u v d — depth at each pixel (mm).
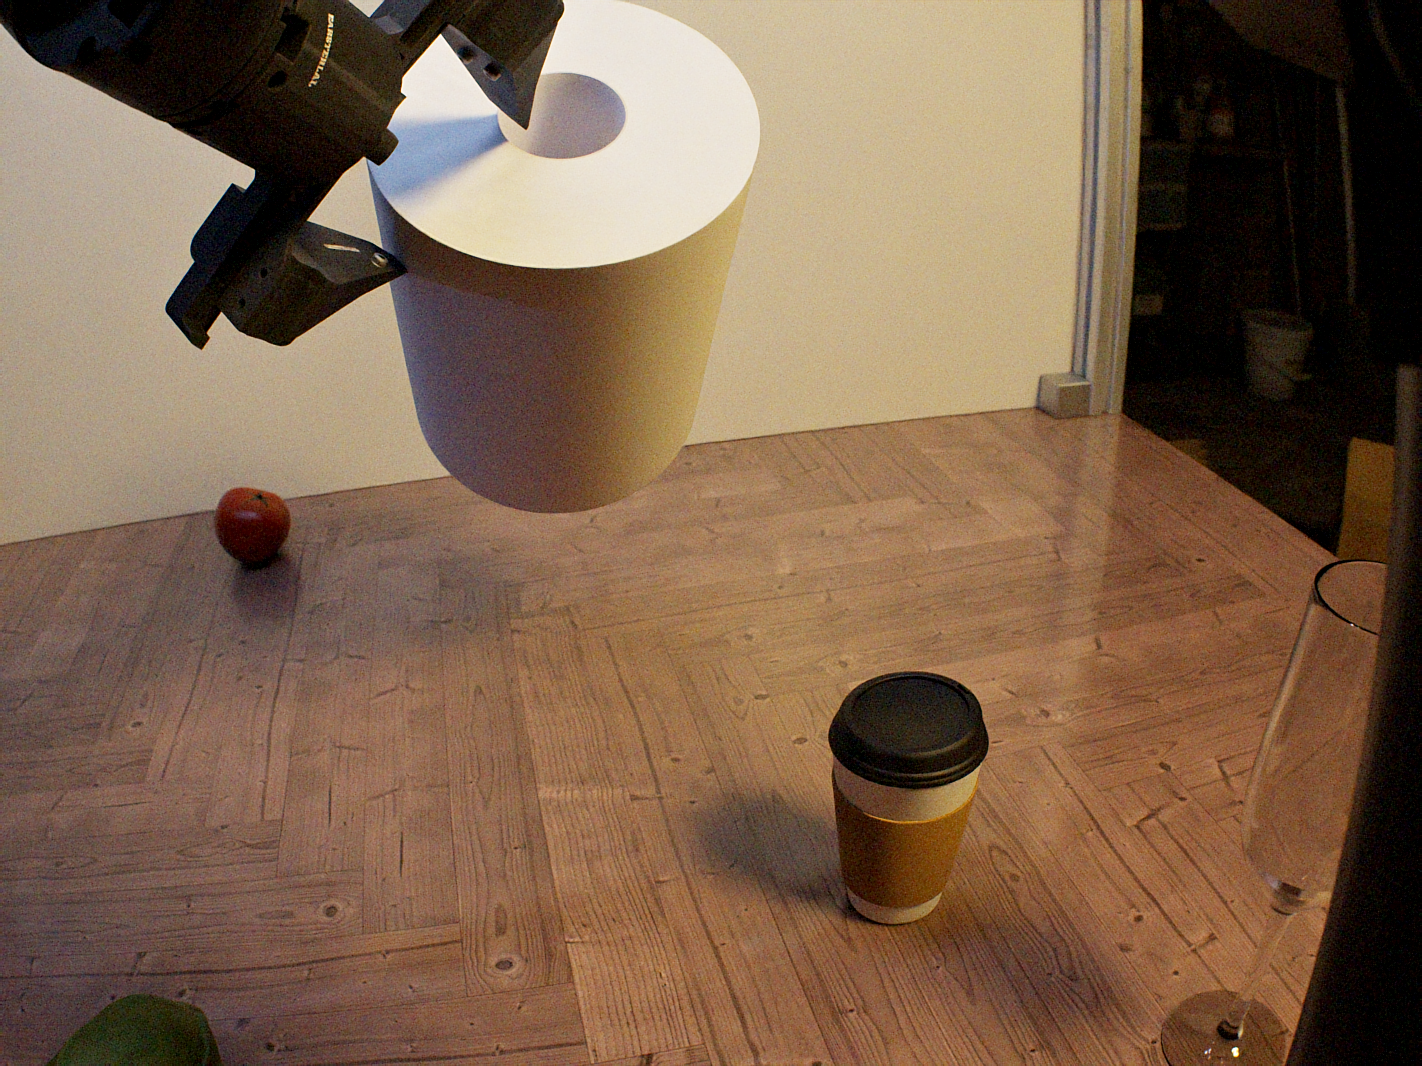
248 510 773
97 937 441
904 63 879
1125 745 569
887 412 1024
